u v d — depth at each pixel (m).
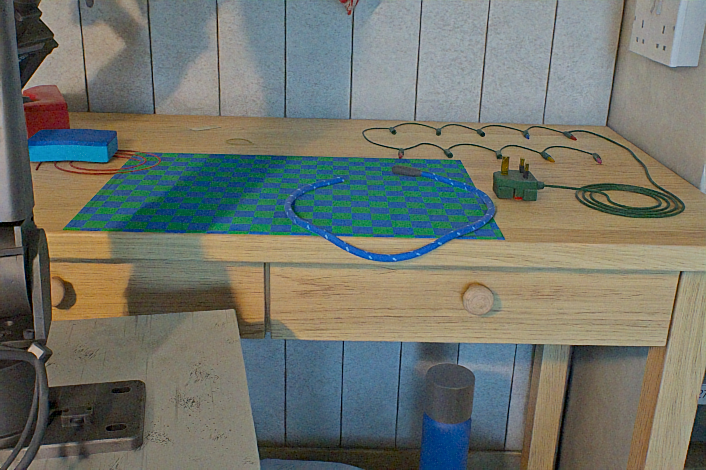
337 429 1.497
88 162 0.982
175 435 0.535
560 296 0.833
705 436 1.658
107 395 0.561
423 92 1.268
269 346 1.430
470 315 0.839
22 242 0.484
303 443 1.506
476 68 1.256
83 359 0.627
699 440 1.644
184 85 1.257
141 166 0.967
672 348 0.858
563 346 1.352
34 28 0.813
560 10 1.226
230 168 0.971
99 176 0.926
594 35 1.241
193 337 0.667
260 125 1.206
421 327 0.843
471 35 1.237
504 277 0.823
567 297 0.833
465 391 1.139
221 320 0.698
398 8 1.220
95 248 0.755
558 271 0.822
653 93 1.114
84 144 0.966
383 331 0.844
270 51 1.240
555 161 1.056
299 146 1.090
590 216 0.843
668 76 1.065
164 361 0.628
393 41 1.238
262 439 1.501
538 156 1.078
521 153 1.091
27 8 0.756
